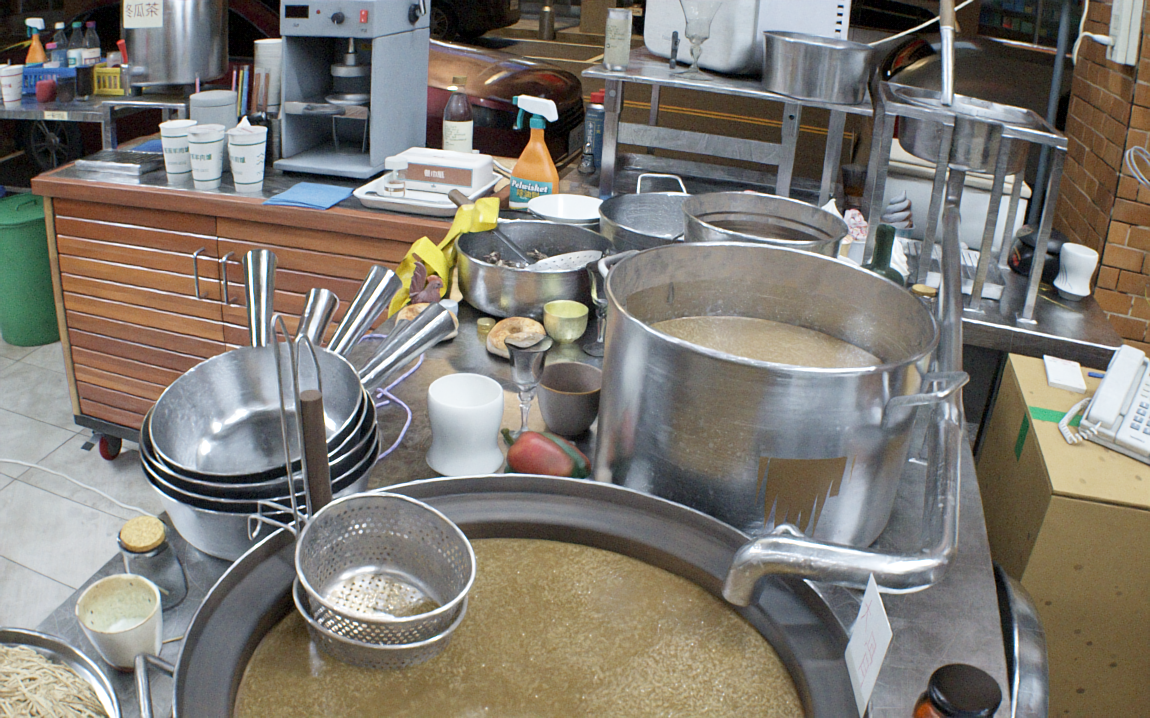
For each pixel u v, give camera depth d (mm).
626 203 1861
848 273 1154
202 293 2101
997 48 4553
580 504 952
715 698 747
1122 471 1237
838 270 1163
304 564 771
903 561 757
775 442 901
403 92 2179
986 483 1612
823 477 920
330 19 1987
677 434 938
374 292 1074
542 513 940
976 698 681
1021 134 1589
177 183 2063
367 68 2136
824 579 772
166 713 719
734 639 817
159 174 2135
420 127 2316
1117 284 1939
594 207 1938
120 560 900
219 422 1025
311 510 803
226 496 855
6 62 5833
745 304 1225
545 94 5584
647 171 2523
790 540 783
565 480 953
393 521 906
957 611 915
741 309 1228
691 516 917
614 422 1019
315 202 1926
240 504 854
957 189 1818
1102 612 1235
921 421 1306
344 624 798
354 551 846
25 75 2923
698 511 912
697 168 2502
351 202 1963
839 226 1407
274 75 2351
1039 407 1419
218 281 2076
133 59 2175
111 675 749
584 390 1253
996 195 1648
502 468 1132
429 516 831
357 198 1992
